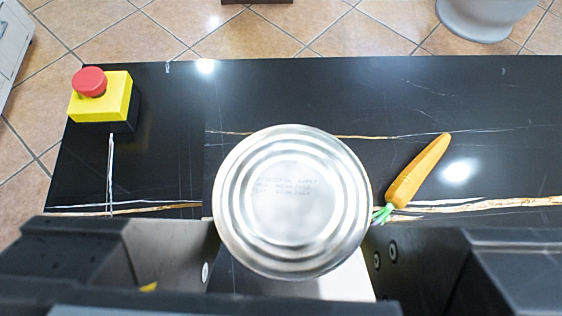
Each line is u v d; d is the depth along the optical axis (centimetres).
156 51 153.9
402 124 43.2
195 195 37.8
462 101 45.4
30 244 6.2
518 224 37.3
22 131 131.8
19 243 6.2
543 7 179.2
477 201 38.5
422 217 37.4
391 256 10.1
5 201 117.9
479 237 5.8
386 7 173.4
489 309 5.1
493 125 43.7
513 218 37.6
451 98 45.6
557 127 43.9
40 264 5.7
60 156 39.6
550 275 5.1
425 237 7.7
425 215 37.5
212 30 161.3
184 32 160.2
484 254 5.6
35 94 140.6
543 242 5.6
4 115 135.2
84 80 35.4
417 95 45.6
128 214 36.5
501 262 5.4
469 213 37.8
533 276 5.1
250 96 44.6
